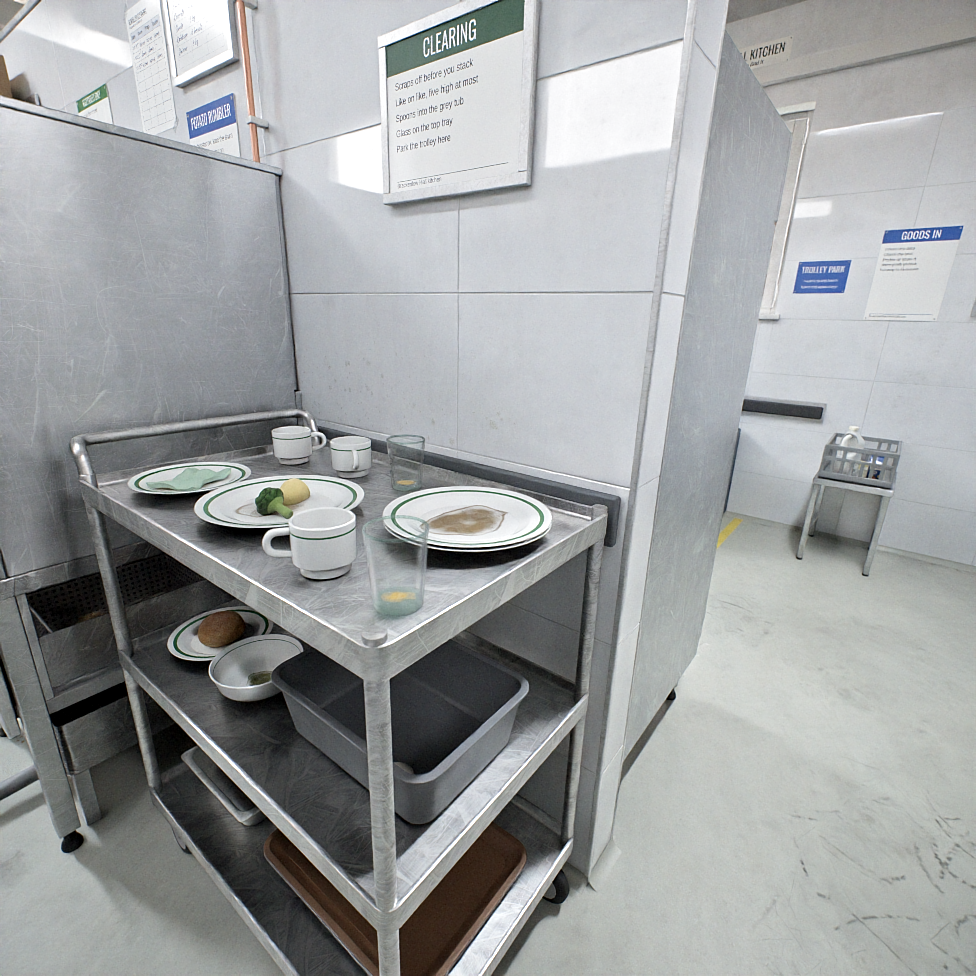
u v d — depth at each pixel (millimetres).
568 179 808
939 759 1514
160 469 1015
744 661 1925
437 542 706
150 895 1102
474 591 591
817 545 2971
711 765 1467
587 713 1033
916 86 2445
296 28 1081
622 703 1065
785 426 3089
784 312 2961
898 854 1237
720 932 1066
